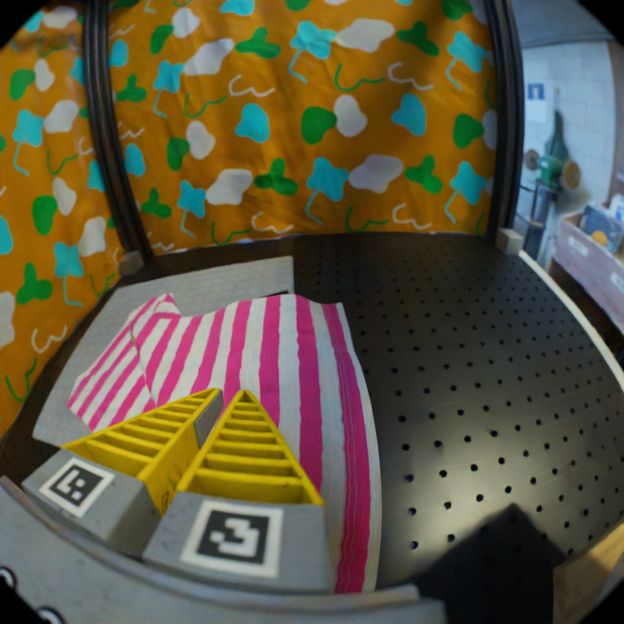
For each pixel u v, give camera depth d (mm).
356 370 226
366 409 199
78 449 52
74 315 339
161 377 222
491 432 167
